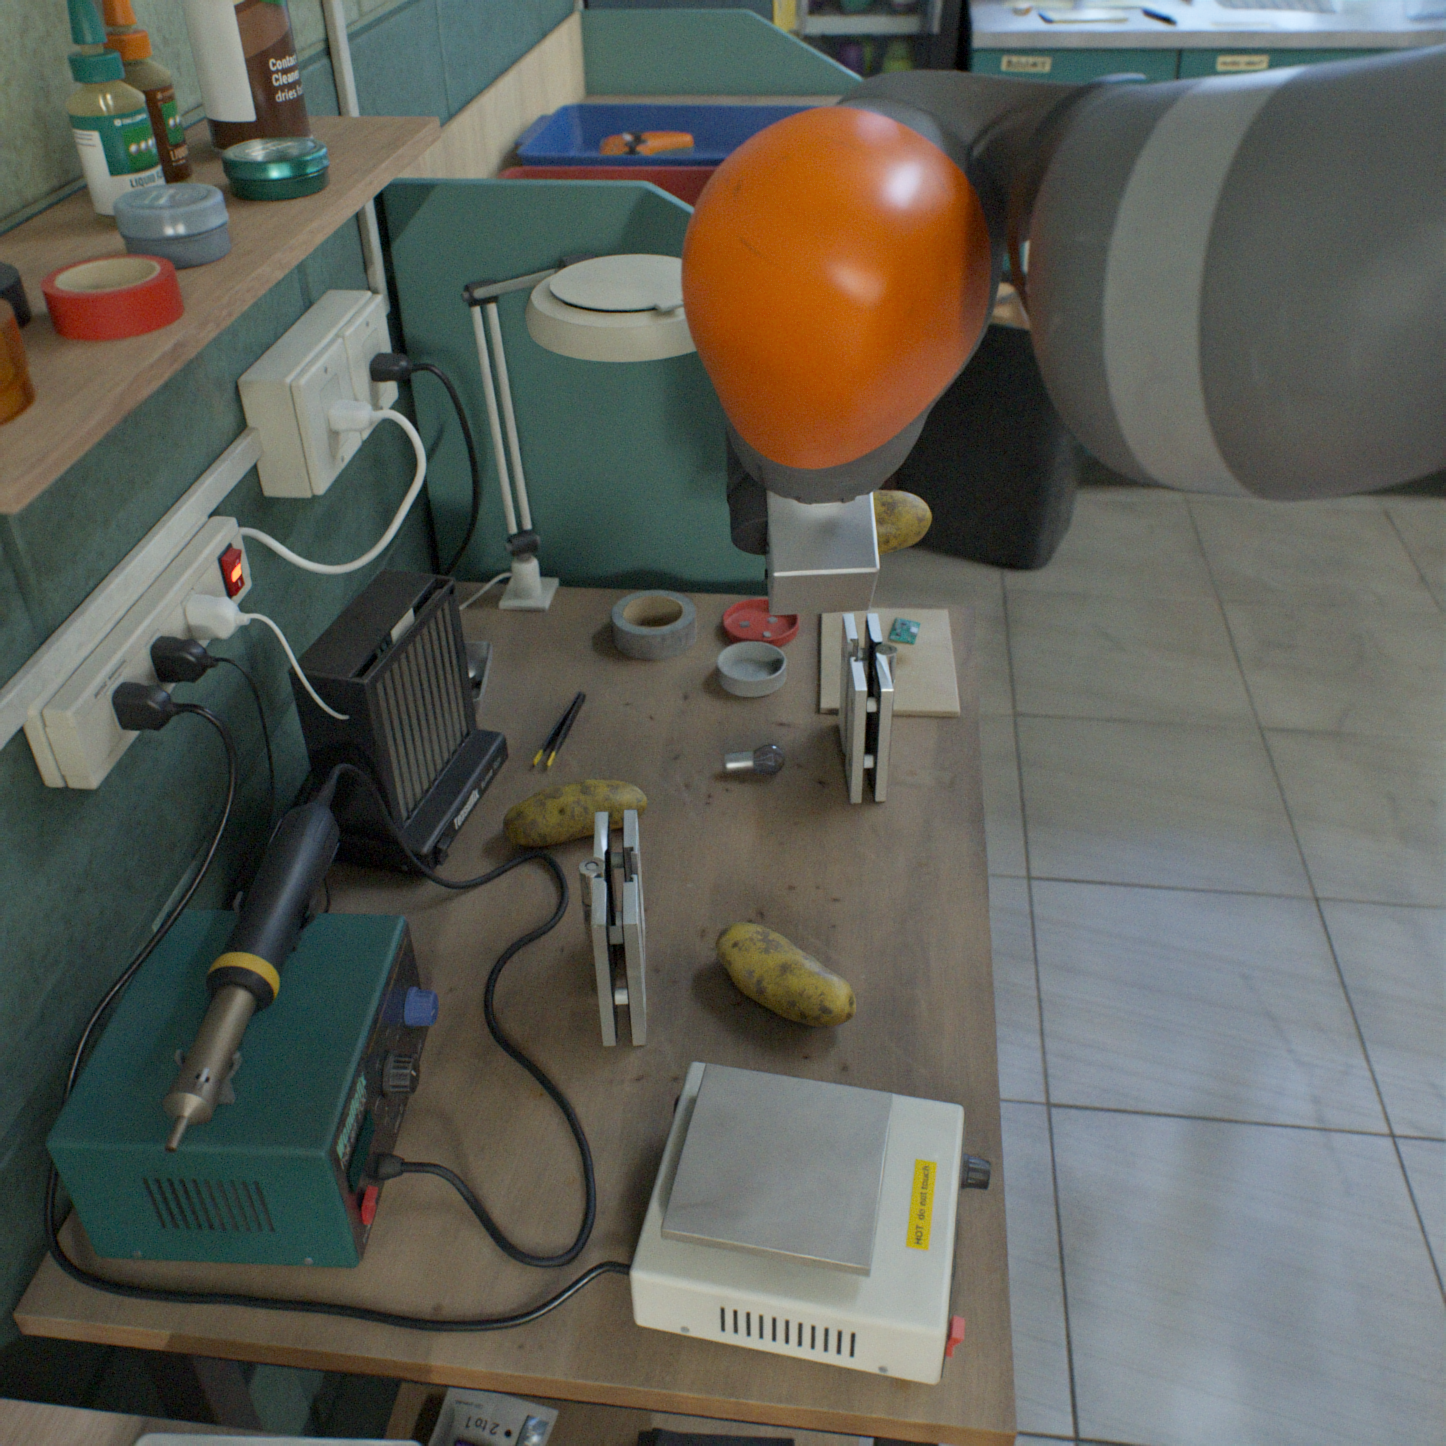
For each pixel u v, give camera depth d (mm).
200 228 620
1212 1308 1476
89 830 783
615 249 1147
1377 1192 1584
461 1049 830
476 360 1220
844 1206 661
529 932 908
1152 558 2762
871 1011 846
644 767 1047
